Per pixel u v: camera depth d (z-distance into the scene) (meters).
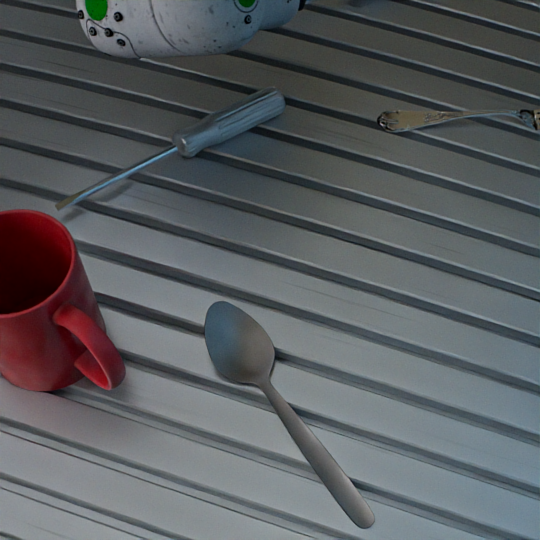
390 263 0.656
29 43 0.725
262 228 0.664
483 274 0.657
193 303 0.641
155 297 0.642
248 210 0.681
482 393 0.622
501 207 0.676
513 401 0.621
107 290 0.643
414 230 0.666
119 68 0.716
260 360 0.625
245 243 0.659
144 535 0.595
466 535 0.588
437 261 0.661
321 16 0.741
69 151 0.685
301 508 0.591
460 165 0.689
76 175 0.677
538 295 0.657
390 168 0.694
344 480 0.597
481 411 0.618
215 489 0.595
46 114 0.707
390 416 0.615
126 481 0.594
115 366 0.560
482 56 0.740
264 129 0.699
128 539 0.581
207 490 0.599
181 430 0.621
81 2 0.543
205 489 0.599
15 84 0.709
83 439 0.604
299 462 0.603
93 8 0.537
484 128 0.702
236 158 0.687
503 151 0.695
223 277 0.648
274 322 0.637
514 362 0.631
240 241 0.659
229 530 0.585
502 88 0.720
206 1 0.506
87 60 0.718
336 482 0.597
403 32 0.744
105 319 0.635
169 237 0.659
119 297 0.641
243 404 0.615
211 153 0.690
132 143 0.689
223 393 0.631
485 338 0.637
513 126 0.707
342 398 0.618
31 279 0.617
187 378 0.632
